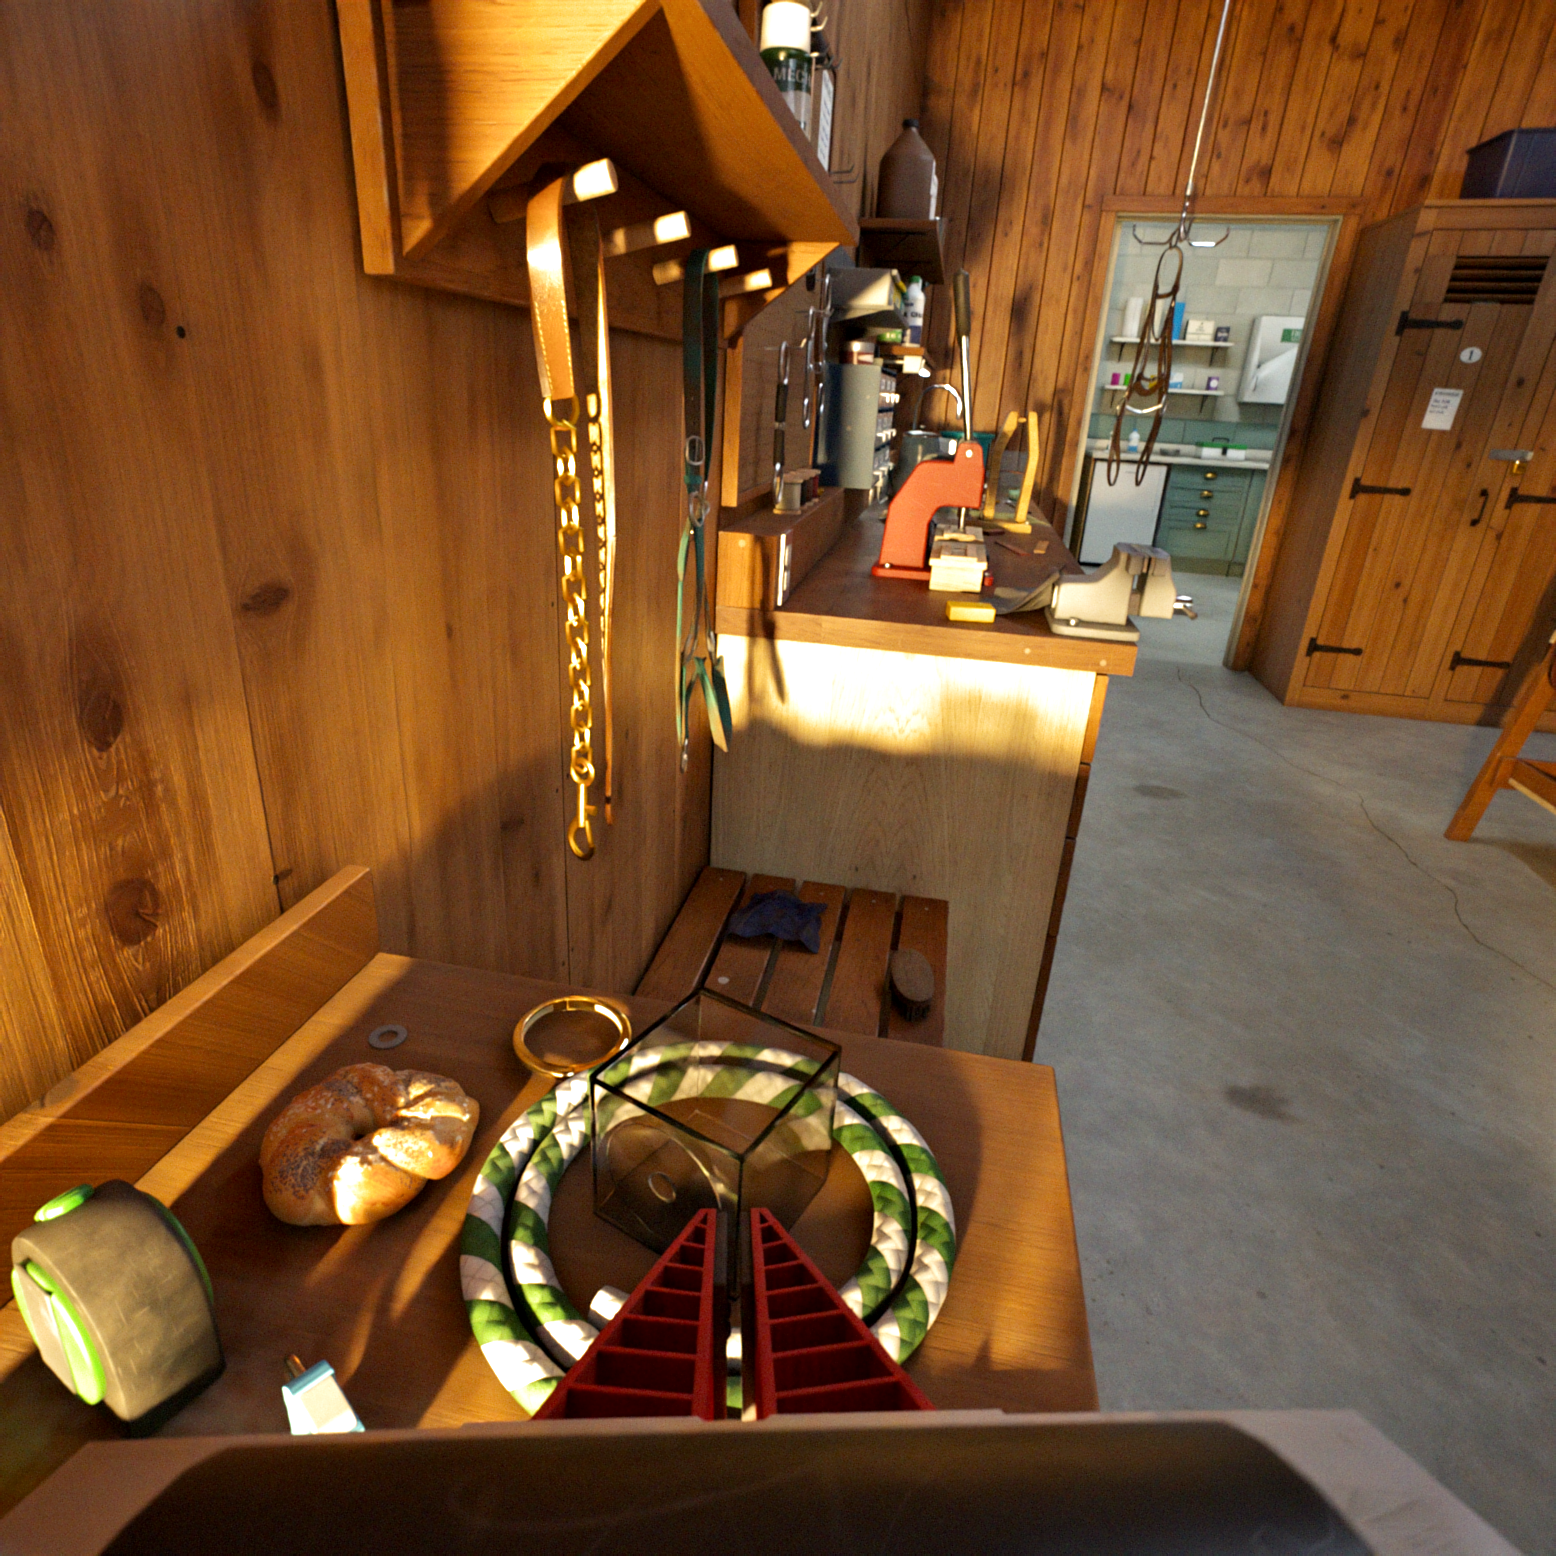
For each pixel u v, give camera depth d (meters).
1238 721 4.027
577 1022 0.530
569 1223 0.402
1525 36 3.751
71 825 0.389
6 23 0.329
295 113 0.464
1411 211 3.609
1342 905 2.534
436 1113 0.423
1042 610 1.564
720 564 1.441
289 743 0.518
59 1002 0.393
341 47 0.491
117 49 0.369
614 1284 0.376
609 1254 0.389
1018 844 1.519
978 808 1.511
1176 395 7.689
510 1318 0.344
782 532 1.450
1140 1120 1.725
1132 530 7.582
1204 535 7.506
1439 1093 1.836
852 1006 1.251
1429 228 3.545
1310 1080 1.852
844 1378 0.118
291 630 0.509
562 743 0.917
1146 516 7.522
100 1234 0.310
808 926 1.383
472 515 0.687
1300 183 4.052
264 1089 0.467
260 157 0.446
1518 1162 1.676
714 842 1.632
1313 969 2.230
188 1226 0.391
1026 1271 0.391
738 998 1.255
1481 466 3.786
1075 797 1.474
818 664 1.478
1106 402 7.815
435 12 0.480
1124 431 7.866
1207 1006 2.069
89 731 0.392
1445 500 3.854
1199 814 3.065
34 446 0.354
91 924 0.404
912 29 3.401
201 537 0.438
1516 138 3.509
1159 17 3.945
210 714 0.457
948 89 4.182
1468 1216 1.555
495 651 0.751
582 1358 0.116
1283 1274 1.428
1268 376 7.321
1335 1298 1.395
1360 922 2.452
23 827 0.368
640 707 1.155
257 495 0.470
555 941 0.963
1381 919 2.472
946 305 4.498
